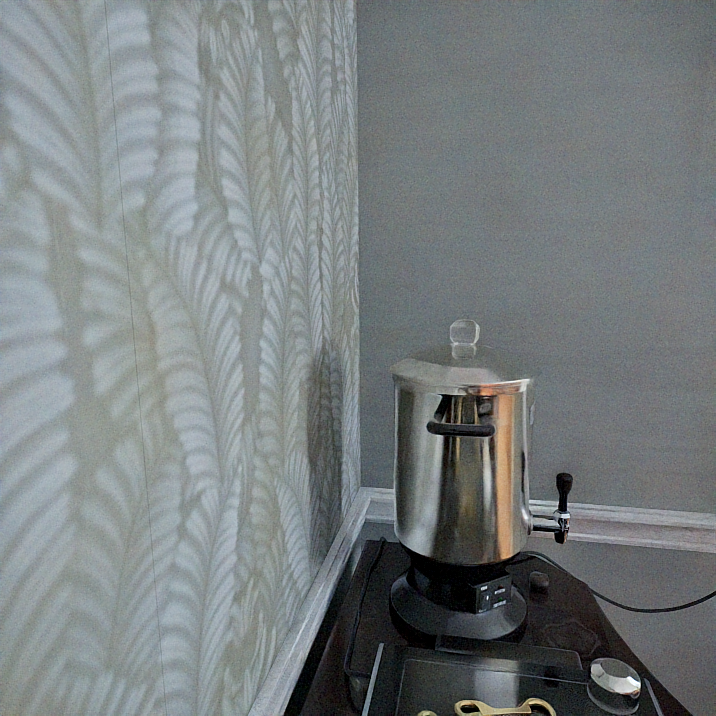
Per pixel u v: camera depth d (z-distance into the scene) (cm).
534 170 84.2
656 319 84.6
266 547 53.6
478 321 90.1
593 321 86.5
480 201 86.6
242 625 48.3
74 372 26.9
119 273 30.1
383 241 90.8
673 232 81.9
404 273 91.1
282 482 57.6
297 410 61.9
